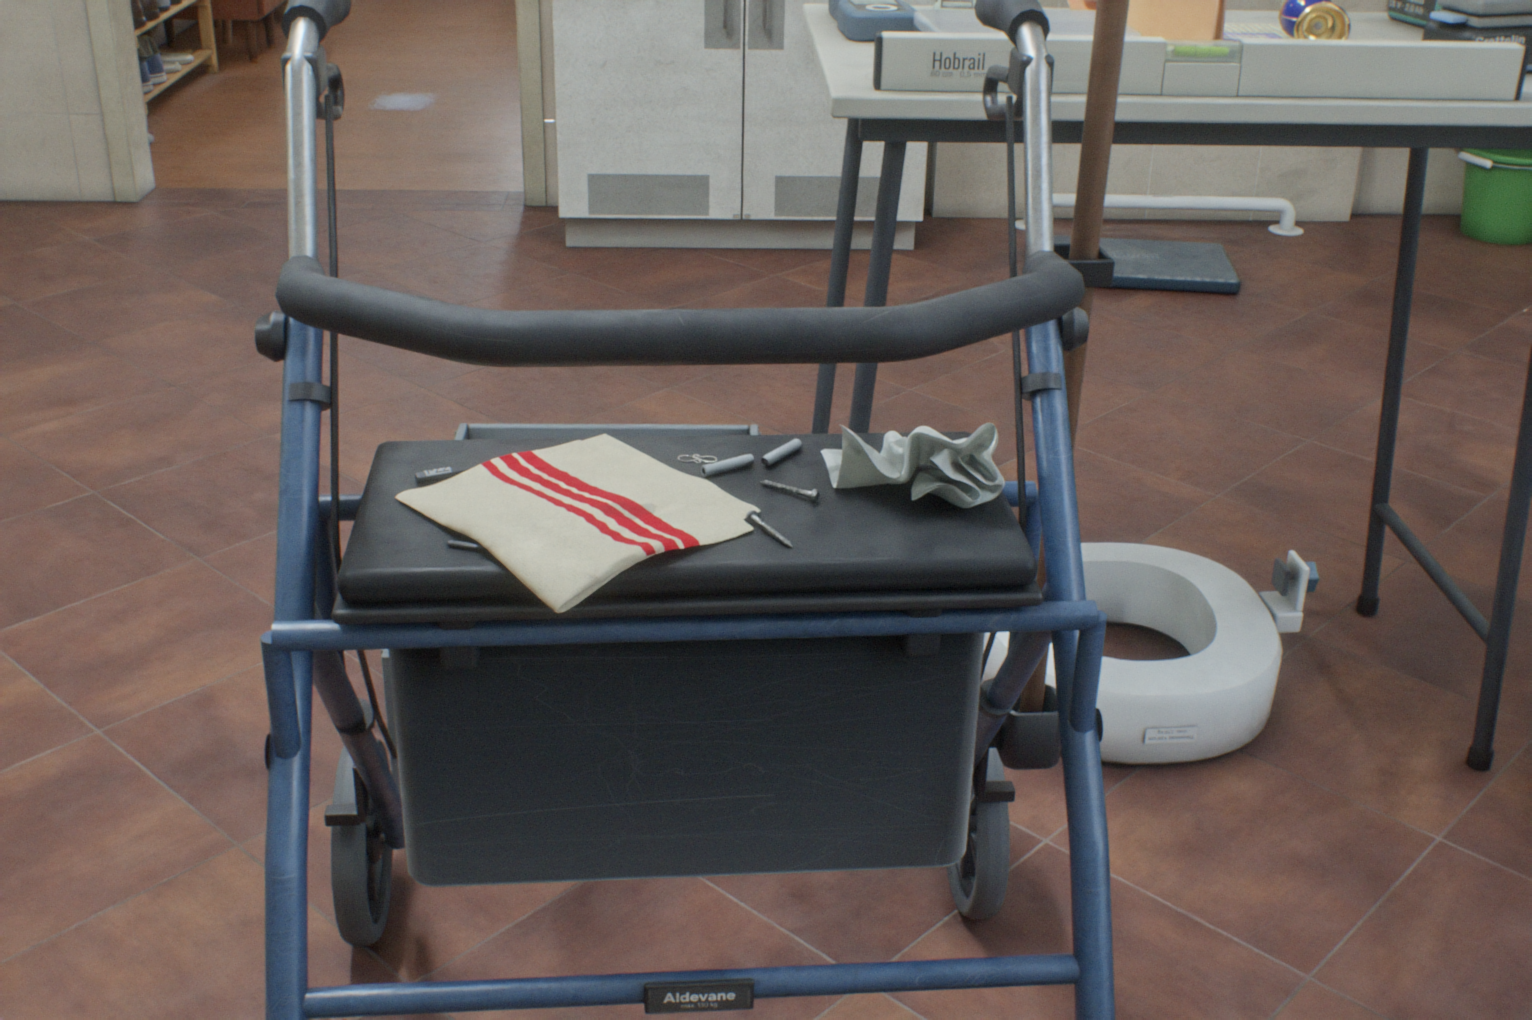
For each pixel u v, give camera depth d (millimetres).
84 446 2664
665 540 1048
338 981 1573
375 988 1077
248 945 1615
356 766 1422
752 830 1167
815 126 3525
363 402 2852
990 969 1108
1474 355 3169
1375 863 1765
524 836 1152
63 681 2036
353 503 1204
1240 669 1925
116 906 1664
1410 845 1794
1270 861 1765
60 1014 1527
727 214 3600
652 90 3481
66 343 3078
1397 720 2016
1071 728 1134
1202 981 1596
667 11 3414
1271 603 2072
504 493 1117
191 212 3860
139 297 3318
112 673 2055
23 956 1595
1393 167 4007
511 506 1095
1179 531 2467
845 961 1612
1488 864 1767
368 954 1607
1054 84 1530
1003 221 3926
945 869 1742
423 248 3646
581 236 3670
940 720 1141
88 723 1956
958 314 964
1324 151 3913
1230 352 3159
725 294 3406
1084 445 2747
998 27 1290
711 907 1680
